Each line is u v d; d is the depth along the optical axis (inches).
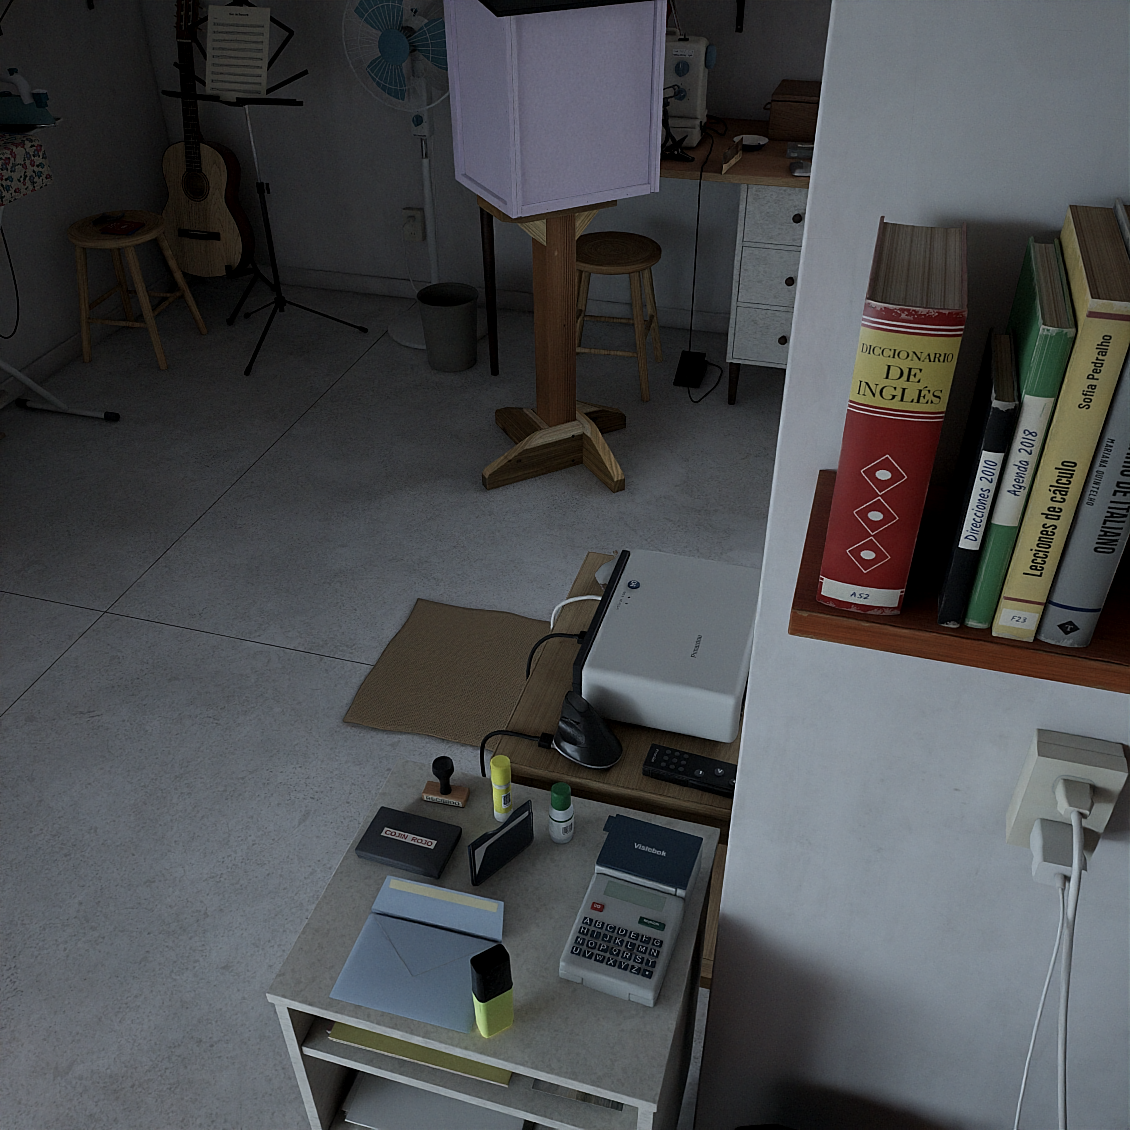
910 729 39.47
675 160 125.95
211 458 130.51
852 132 28.45
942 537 30.45
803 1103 55.68
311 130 158.22
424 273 166.38
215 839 84.18
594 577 70.27
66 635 104.18
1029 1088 49.60
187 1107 67.38
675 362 149.92
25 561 113.98
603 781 56.22
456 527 118.16
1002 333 30.33
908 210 29.17
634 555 65.51
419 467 128.31
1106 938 42.70
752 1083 55.98
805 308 31.54
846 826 43.27
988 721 38.24
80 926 77.99
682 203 148.80
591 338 156.45
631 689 57.06
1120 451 24.06
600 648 58.65
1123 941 42.53
